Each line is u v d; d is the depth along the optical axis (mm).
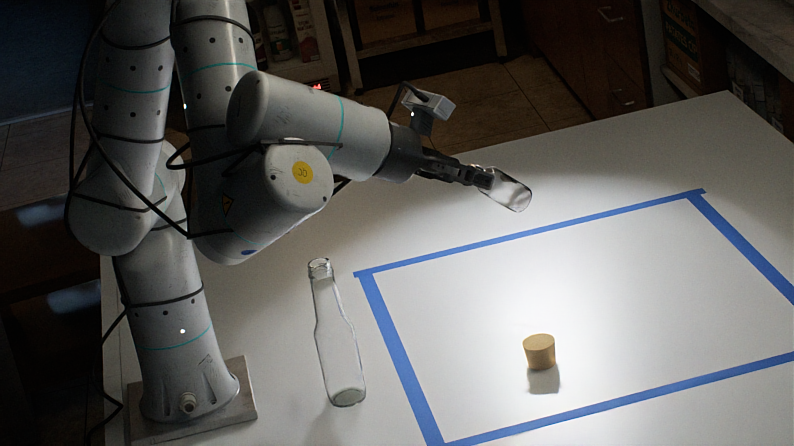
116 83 2323
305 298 2950
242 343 2833
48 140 6766
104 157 2156
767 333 2534
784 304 2607
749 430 2299
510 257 2948
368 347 2734
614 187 3144
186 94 2181
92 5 7977
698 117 3389
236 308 2965
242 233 2099
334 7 6980
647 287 2746
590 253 2903
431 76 6611
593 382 2496
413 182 3353
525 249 2967
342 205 3311
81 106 2154
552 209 3104
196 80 2169
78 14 8557
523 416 2444
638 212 3022
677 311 2651
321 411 2568
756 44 3545
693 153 3223
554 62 6100
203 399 2593
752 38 3563
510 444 2380
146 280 2513
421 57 6856
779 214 2906
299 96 2083
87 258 4363
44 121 7008
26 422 4396
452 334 2721
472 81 6464
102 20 2175
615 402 2431
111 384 2790
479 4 6758
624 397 2439
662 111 3456
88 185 2392
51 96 7320
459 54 6800
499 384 2543
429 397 2546
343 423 2522
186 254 2537
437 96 2179
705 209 2980
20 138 6858
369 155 2132
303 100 2084
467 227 3101
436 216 3175
